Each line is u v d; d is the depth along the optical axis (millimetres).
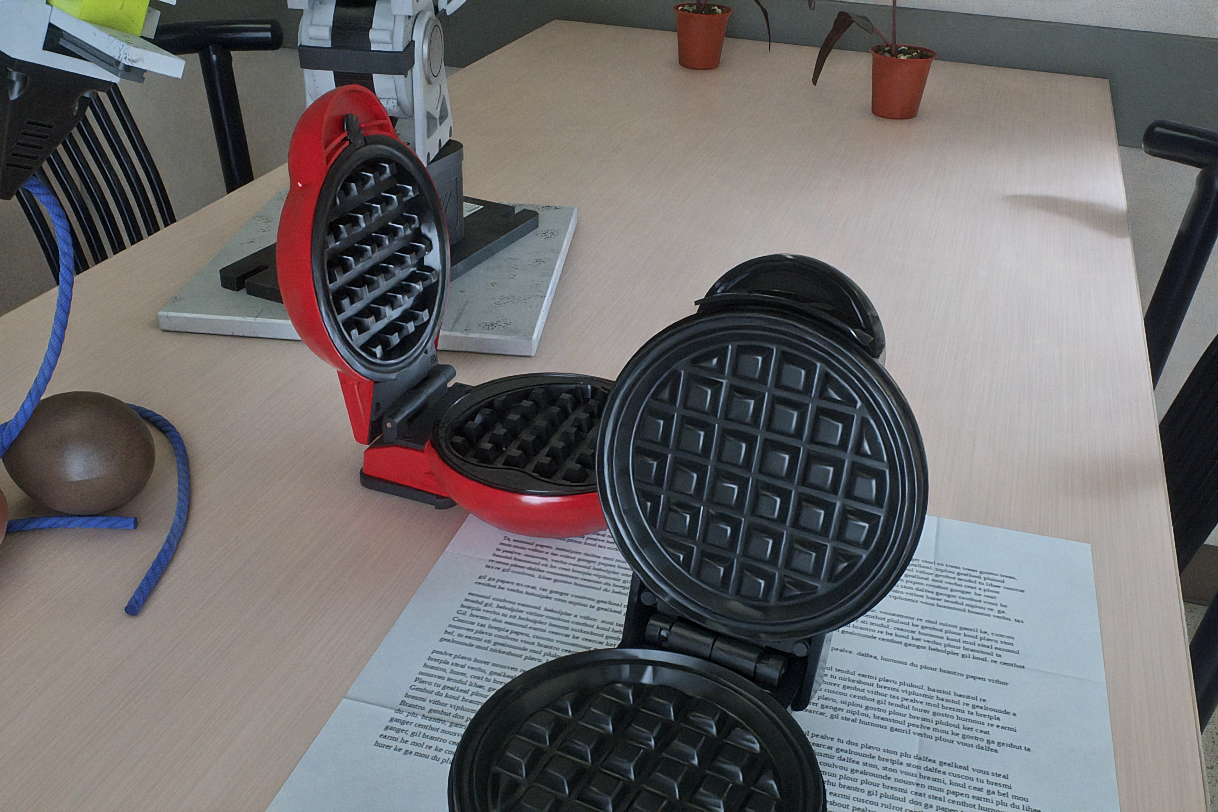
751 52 1493
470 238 856
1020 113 1291
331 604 534
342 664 500
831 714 484
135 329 765
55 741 457
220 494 606
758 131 1195
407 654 507
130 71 397
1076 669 513
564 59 1427
